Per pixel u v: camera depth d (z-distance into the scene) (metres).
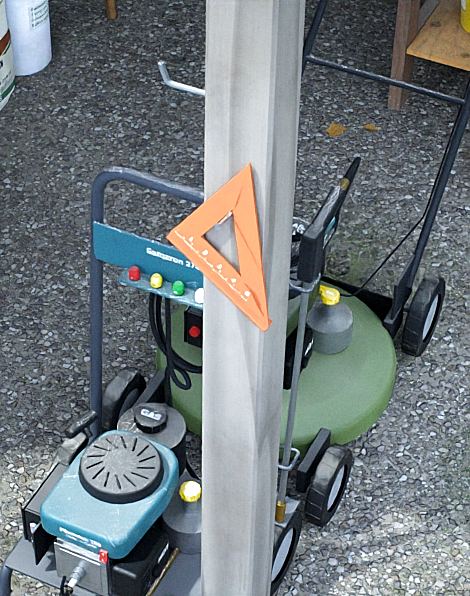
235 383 2.155
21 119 4.440
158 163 4.302
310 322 3.499
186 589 2.984
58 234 4.073
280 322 2.130
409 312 3.642
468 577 3.282
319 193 4.220
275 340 2.136
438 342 3.807
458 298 3.925
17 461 3.495
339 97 4.551
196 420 3.437
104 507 2.892
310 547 3.335
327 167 4.305
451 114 4.503
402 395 3.673
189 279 2.875
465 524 3.389
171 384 3.496
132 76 4.607
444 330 3.838
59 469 3.046
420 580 3.275
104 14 4.853
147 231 4.089
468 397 3.672
